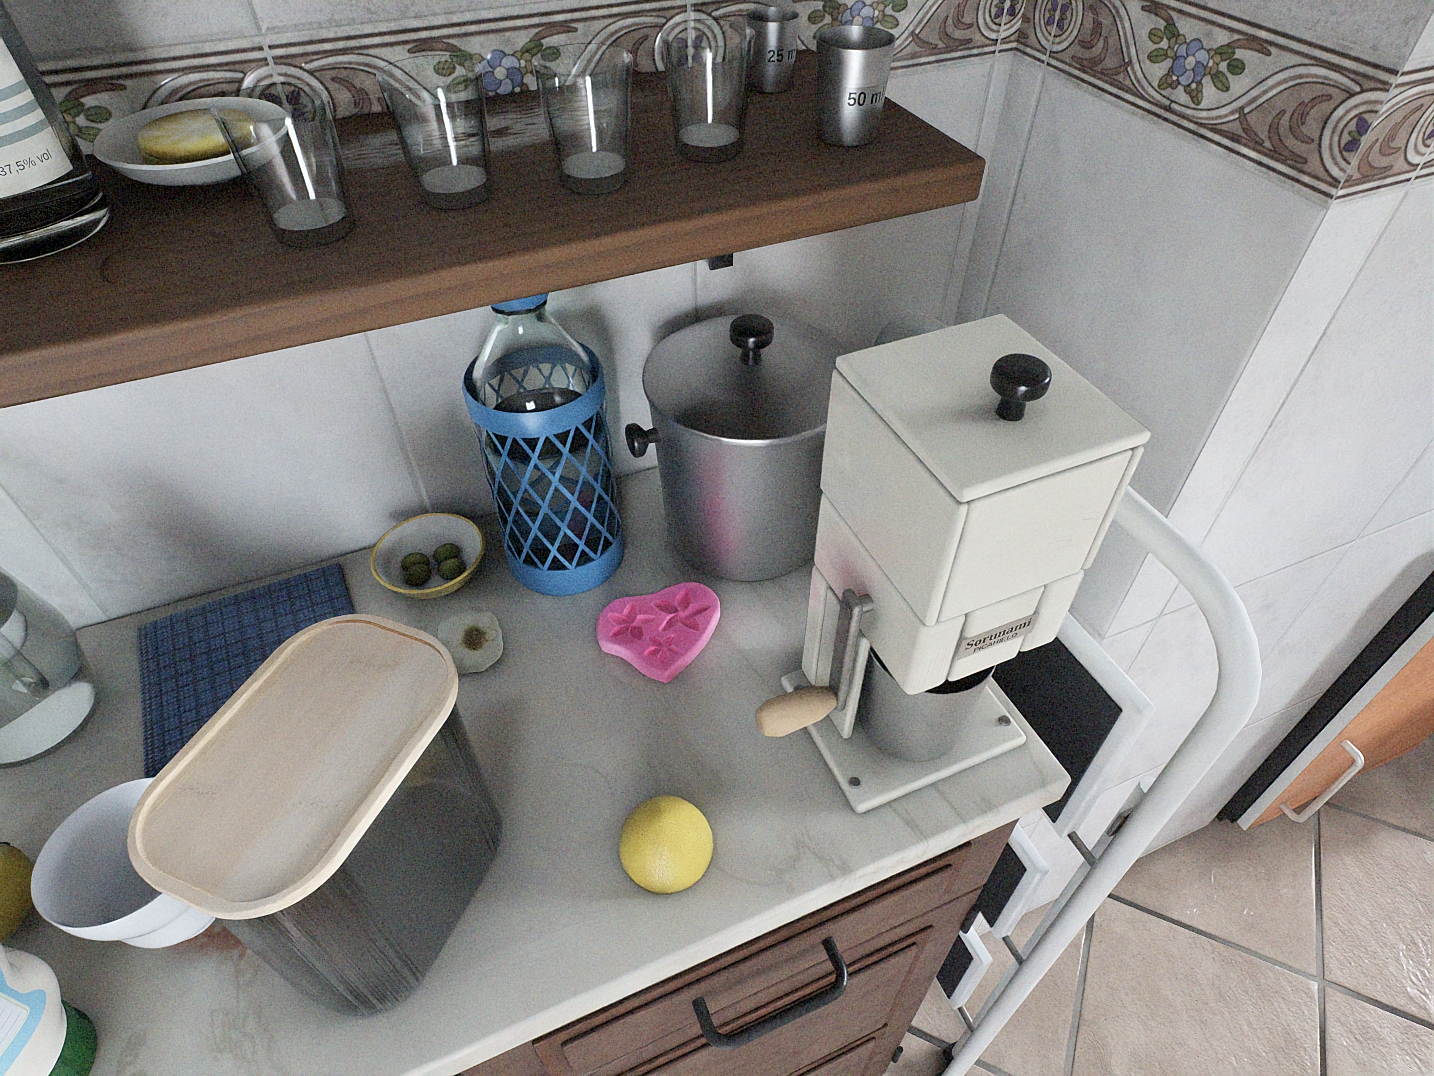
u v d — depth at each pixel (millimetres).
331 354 616
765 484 621
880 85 460
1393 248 541
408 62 515
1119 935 1377
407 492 721
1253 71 506
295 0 475
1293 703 1185
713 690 634
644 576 713
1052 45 636
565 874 539
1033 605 461
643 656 641
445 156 475
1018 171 705
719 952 529
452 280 394
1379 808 1525
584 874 539
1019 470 375
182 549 673
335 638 455
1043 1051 1264
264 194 443
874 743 591
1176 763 576
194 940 513
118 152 446
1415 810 1522
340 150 482
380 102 523
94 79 464
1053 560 436
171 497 640
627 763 593
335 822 383
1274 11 486
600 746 602
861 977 730
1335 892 1423
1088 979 1332
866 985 757
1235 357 570
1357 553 886
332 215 426
